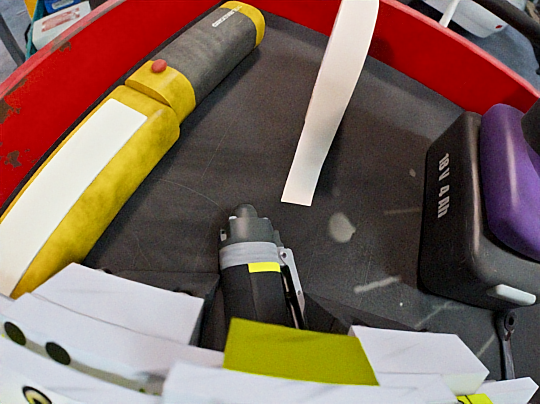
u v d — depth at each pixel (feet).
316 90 0.462
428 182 0.599
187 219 0.518
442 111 0.749
